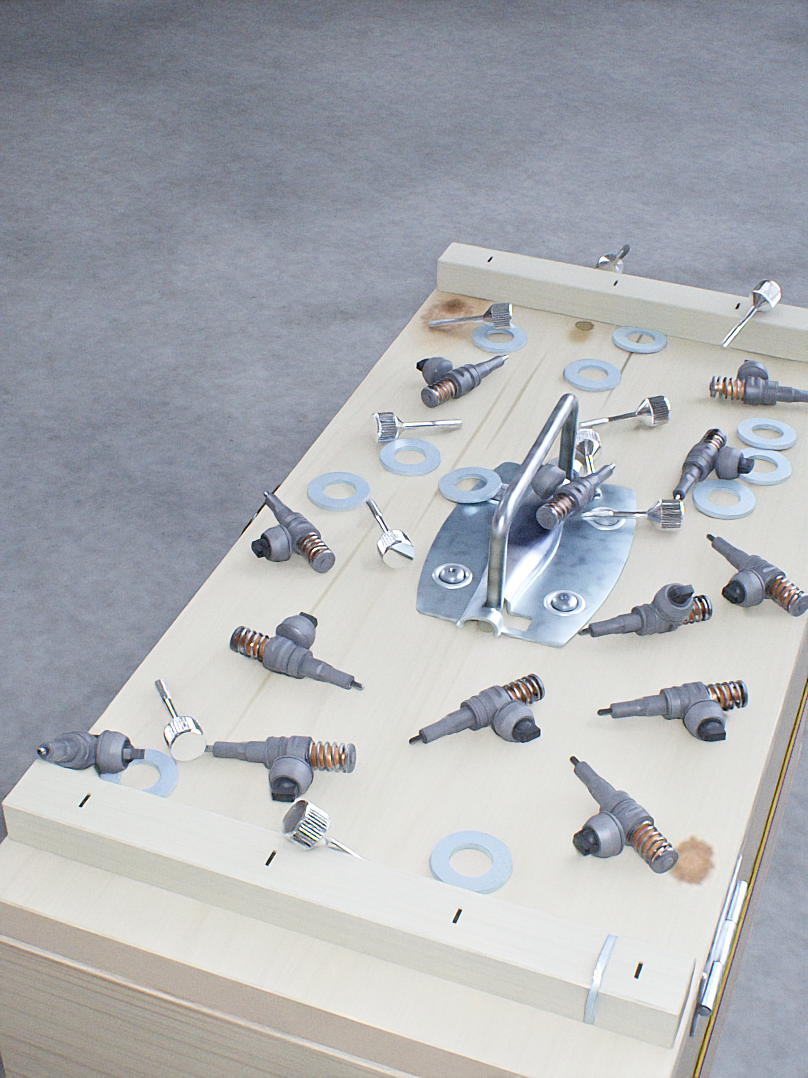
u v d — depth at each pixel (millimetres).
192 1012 464
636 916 469
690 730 523
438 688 546
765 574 580
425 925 445
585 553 604
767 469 653
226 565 598
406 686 547
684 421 680
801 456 660
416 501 632
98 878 478
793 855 868
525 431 673
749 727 533
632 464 654
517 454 659
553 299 748
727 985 684
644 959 436
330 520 621
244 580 591
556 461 643
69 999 485
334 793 507
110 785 486
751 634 570
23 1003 496
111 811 477
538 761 519
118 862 475
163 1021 473
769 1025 780
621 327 740
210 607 579
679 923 467
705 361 720
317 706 538
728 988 706
